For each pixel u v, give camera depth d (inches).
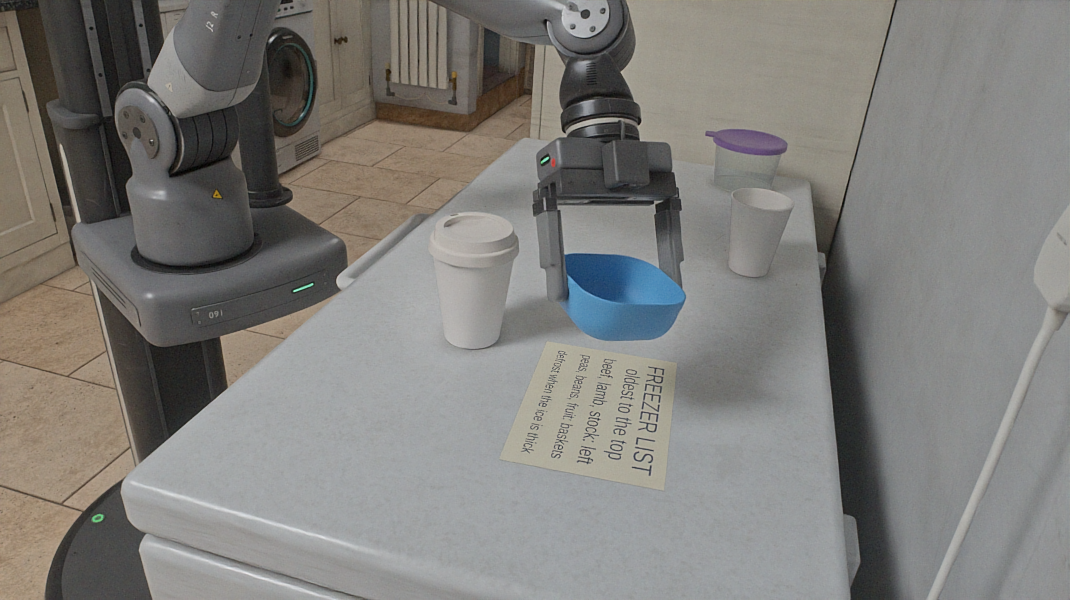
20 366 83.17
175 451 24.16
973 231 26.36
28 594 57.29
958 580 21.67
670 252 25.75
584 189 24.03
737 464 25.64
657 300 26.10
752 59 54.58
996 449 16.19
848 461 39.25
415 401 27.49
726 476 25.06
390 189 140.02
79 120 39.13
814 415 28.49
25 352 85.61
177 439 24.68
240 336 92.01
